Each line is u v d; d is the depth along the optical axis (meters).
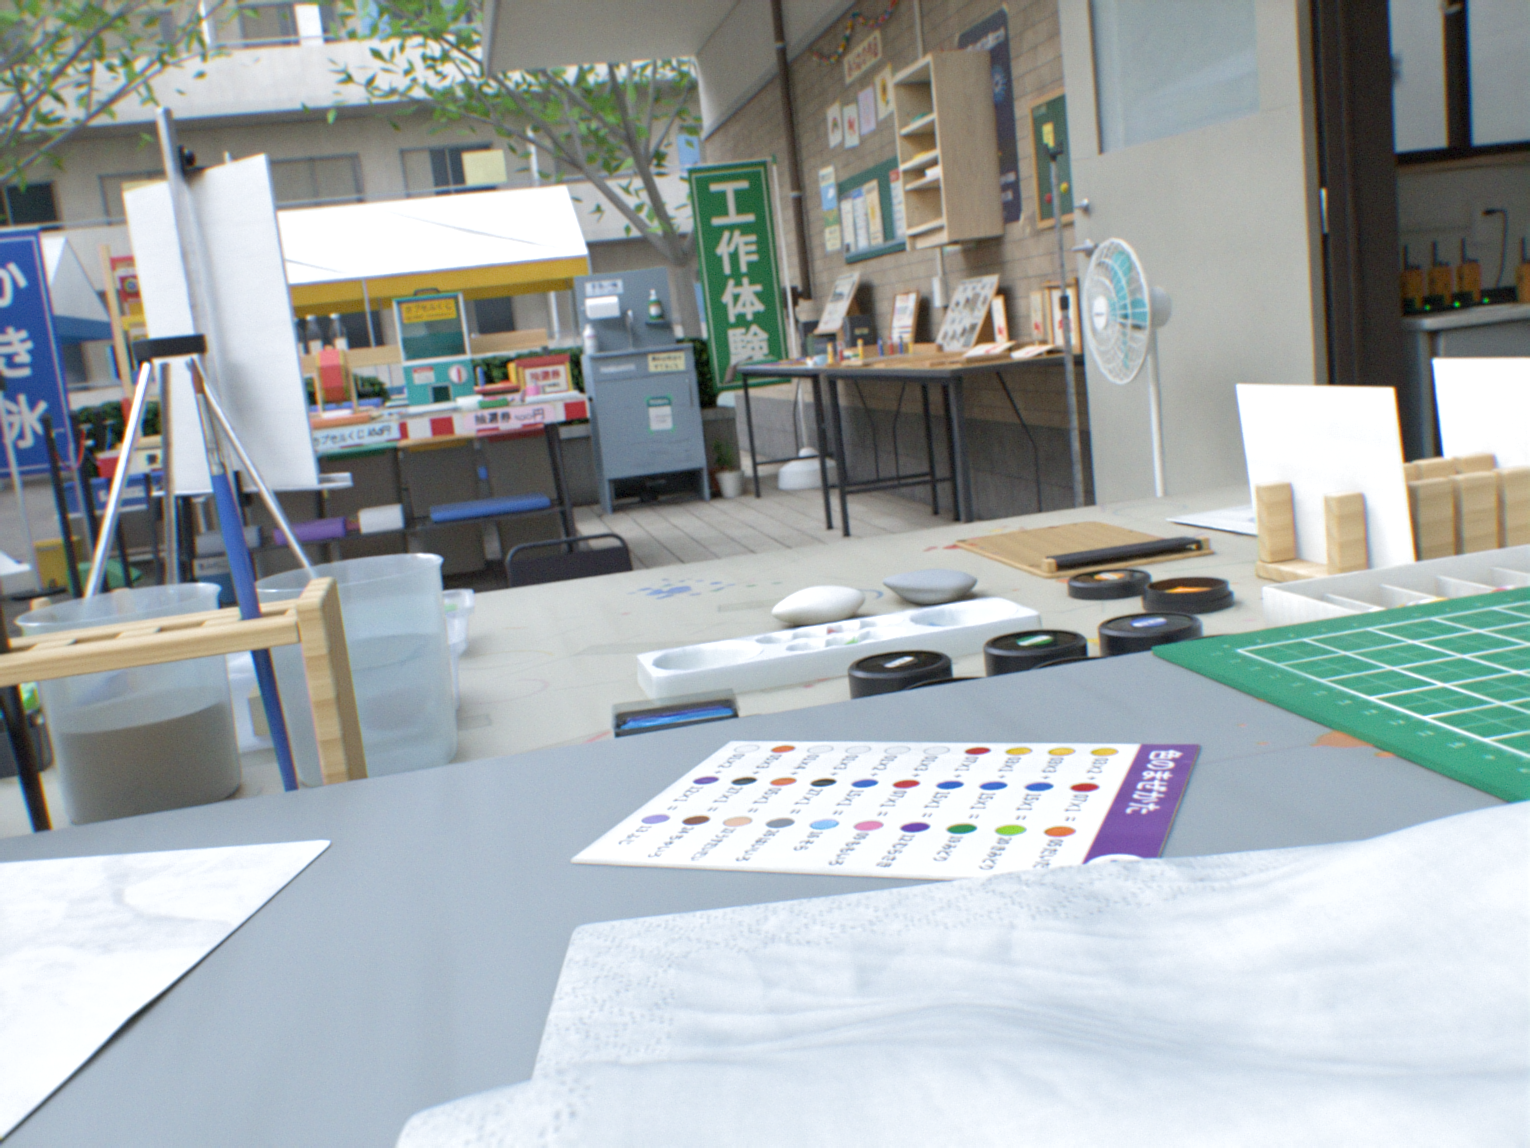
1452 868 0.270
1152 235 3.960
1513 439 0.832
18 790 0.684
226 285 2.448
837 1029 0.254
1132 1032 0.241
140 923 0.375
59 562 7.407
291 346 2.376
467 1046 0.288
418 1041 0.293
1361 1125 0.145
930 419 6.561
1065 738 0.445
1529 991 0.230
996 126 5.327
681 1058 0.267
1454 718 0.412
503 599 1.072
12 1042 0.310
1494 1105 0.141
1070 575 0.914
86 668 0.512
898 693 0.520
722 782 0.436
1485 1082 0.148
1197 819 0.365
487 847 0.405
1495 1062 0.208
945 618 0.794
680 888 0.359
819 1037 0.247
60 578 7.426
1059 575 0.912
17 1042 0.309
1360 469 0.759
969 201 5.354
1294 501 0.828
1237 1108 0.156
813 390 6.208
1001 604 0.785
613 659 0.823
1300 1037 0.240
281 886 0.391
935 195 5.813
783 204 8.730
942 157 5.312
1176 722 0.448
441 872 0.389
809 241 8.246
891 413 7.143
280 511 2.399
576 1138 0.176
